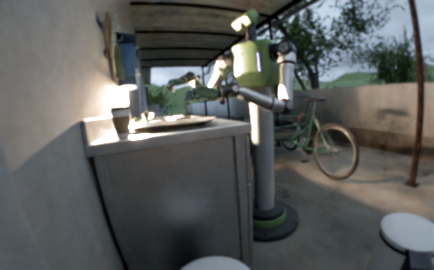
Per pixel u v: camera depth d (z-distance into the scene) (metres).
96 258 0.421
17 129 0.219
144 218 0.639
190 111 16.747
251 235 0.801
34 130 0.268
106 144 0.544
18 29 0.209
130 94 2.166
